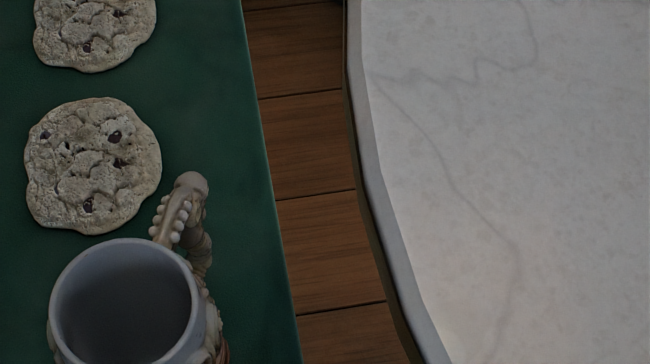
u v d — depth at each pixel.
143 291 0.435
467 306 0.223
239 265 0.529
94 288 0.407
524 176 0.242
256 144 0.578
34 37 0.601
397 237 0.233
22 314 0.508
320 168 1.101
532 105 0.254
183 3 0.626
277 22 1.212
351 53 0.264
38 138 0.559
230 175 0.559
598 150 0.247
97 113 0.565
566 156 0.246
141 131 0.565
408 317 0.226
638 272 0.229
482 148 0.246
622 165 0.245
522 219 0.235
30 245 0.530
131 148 0.554
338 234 1.057
